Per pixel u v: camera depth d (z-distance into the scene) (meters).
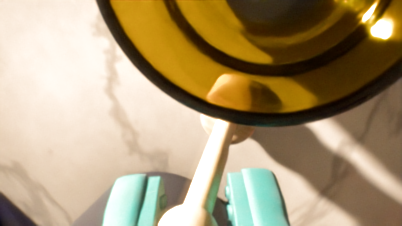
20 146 0.211
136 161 0.203
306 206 0.195
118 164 0.205
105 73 0.194
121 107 0.197
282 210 0.091
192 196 0.099
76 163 0.209
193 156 0.198
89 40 0.191
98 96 0.198
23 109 0.206
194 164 0.199
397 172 0.184
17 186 0.218
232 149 0.194
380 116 0.180
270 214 0.089
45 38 0.194
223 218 0.186
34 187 0.216
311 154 0.189
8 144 0.212
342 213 0.193
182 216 0.085
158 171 0.203
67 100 0.201
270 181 0.101
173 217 0.085
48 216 0.219
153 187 0.101
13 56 0.199
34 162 0.212
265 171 0.105
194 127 0.194
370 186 0.188
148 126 0.198
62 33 0.193
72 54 0.194
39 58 0.197
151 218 0.090
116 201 0.096
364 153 0.185
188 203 0.096
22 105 0.205
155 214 0.092
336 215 0.194
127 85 0.194
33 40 0.196
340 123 0.183
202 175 0.109
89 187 0.211
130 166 0.204
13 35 0.197
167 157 0.200
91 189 0.211
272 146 0.190
